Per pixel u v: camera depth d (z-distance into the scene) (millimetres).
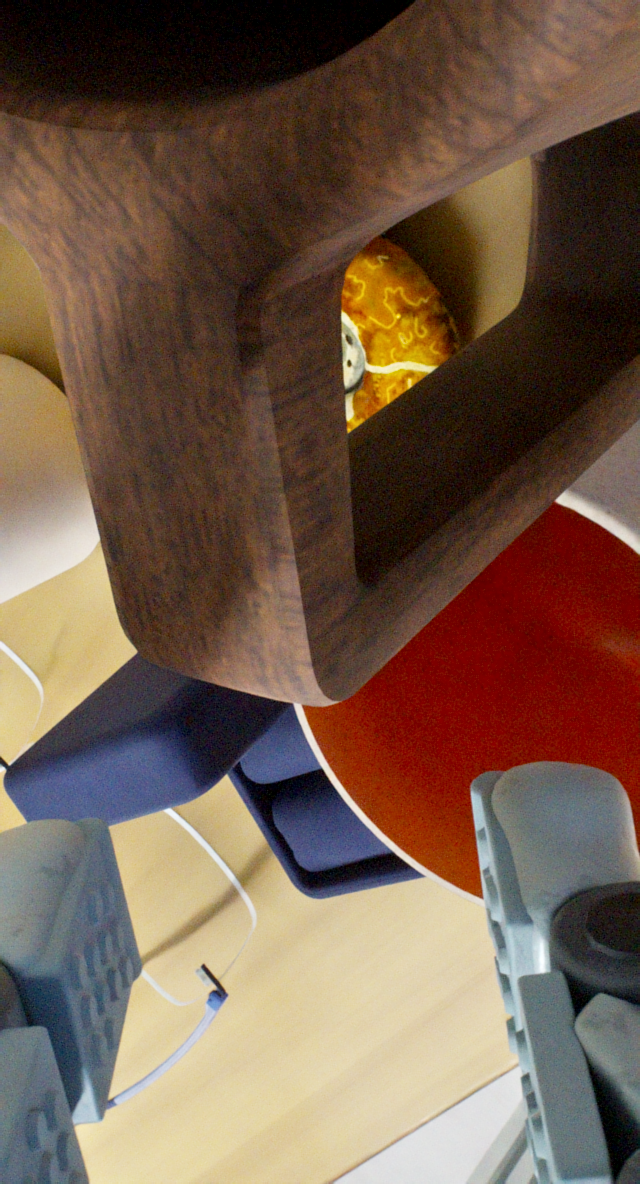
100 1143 520
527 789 135
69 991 127
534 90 94
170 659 139
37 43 127
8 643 428
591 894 122
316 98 102
